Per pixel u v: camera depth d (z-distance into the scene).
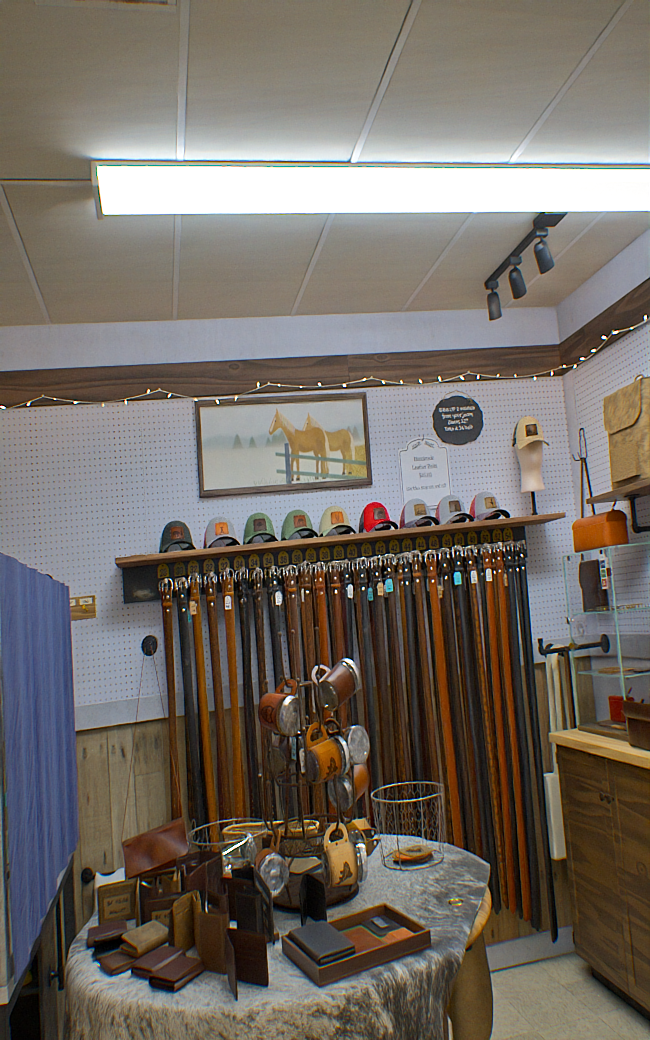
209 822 3.591
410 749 3.855
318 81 2.299
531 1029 3.357
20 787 1.932
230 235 3.135
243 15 2.015
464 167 2.820
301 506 3.949
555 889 4.038
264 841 2.431
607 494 3.553
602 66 2.388
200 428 3.857
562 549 4.233
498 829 3.826
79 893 3.553
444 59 2.269
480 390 4.223
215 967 1.824
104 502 3.745
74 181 2.634
